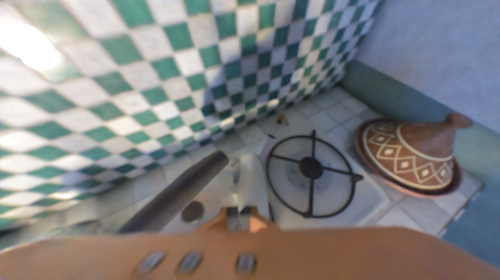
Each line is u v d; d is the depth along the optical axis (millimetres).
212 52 328
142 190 475
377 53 561
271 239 67
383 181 427
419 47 462
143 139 405
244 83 438
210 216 191
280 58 437
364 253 59
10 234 414
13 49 198
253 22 325
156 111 364
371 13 489
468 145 459
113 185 477
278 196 377
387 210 424
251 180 166
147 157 462
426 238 68
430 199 438
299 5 348
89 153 358
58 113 272
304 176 394
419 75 487
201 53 318
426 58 459
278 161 443
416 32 454
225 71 378
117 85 285
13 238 408
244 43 349
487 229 501
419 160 391
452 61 418
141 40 255
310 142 479
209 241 65
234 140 577
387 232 72
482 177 461
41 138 287
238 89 443
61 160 337
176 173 505
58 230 310
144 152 441
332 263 54
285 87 549
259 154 270
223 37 317
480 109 411
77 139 321
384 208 427
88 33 220
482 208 490
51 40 208
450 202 432
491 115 400
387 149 434
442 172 390
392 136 436
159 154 478
